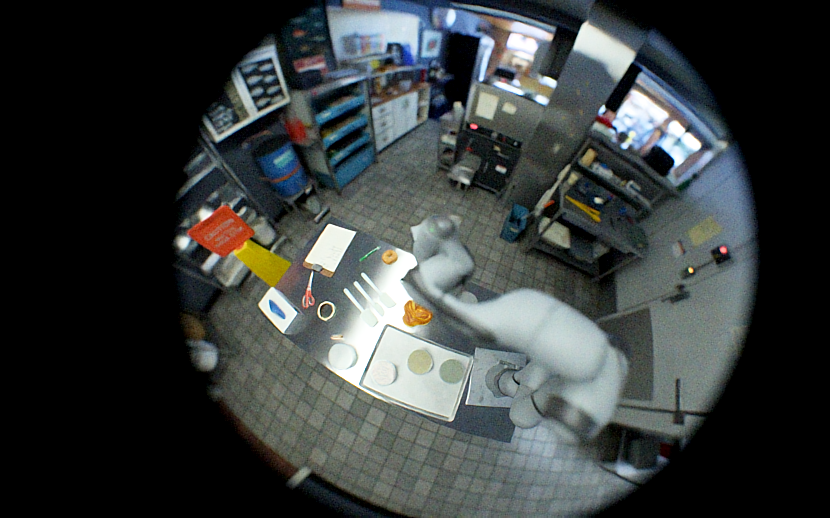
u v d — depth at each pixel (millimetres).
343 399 1168
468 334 315
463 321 300
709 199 959
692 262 1042
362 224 2064
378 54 1856
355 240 1009
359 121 1894
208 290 1054
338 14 1009
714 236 875
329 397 1143
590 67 970
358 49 1473
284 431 862
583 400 205
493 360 826
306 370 1197
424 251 451
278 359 1157
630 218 1774
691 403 600
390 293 906
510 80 2716
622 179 1621
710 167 956
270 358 1134
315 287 824
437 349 813
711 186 944
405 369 738
